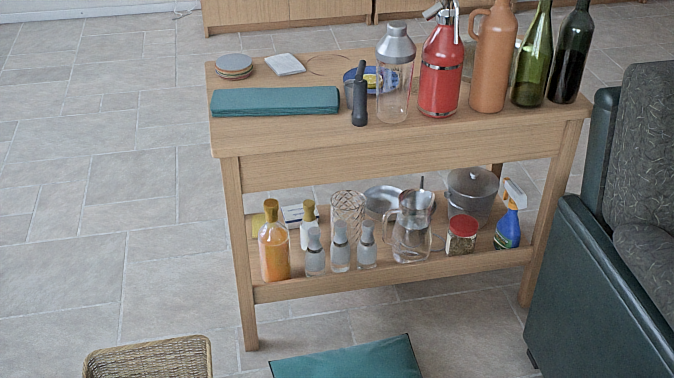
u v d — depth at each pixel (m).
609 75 3.151
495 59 1.426
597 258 1.398
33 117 2.815
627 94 1.320
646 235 1.302
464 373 1.781
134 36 3.467
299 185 1.532
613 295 1.350
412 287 2.034
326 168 1.518
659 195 1.307
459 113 1.515
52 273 2.073
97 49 3.341
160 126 2.766
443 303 1.982
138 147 2.638
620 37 3.493
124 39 3.437
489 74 1.451
